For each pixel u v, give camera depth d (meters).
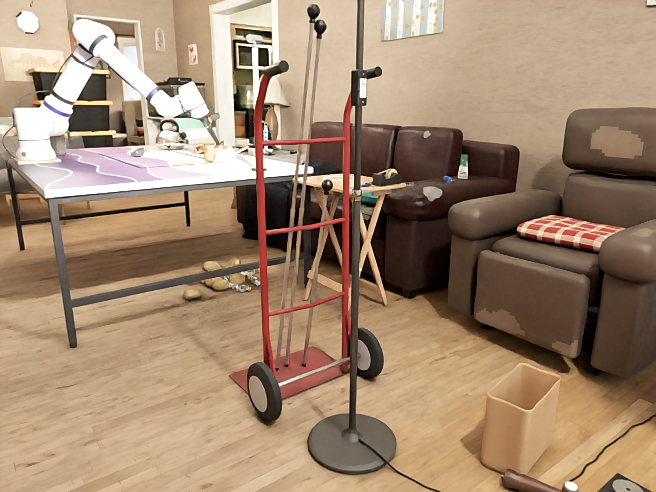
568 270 1.953
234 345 2.213
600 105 2.665
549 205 2.493
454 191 2.667
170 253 3.553
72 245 3.737
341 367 2.018
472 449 1.556
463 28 3.266
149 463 1.488
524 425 1.366
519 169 3.106
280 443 1.579
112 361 2.071
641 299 1.712
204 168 2.646
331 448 1.518
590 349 2.194
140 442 1.580
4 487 1.393
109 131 5.912
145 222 4.462
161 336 2.295
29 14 5.626
